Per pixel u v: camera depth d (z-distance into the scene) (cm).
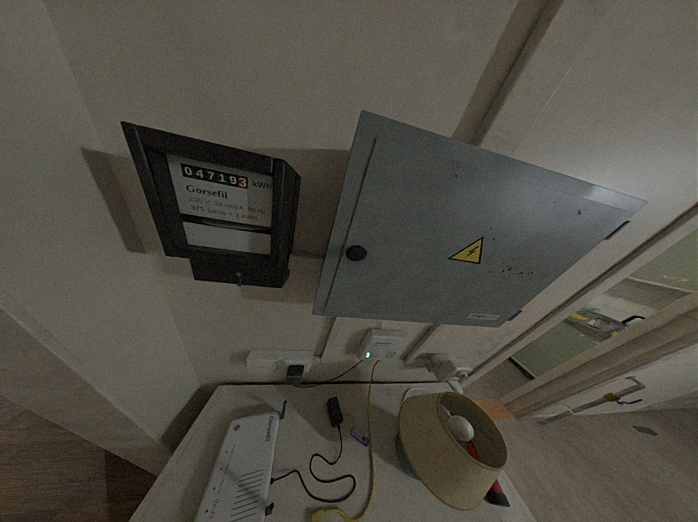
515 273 24.6
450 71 18.7
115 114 18.2
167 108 18.3
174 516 29.4
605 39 18.4
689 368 89.0
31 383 22.3
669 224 33.6
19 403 24.7
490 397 126.6
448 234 19.9
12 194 14.8
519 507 37.9
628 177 27.4
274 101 18.7
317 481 36.1
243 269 24.6
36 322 17.7
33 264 16.7
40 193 16.2
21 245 15.8
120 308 25.3
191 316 35.6
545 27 16.2
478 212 18.7
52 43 15.0
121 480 63.9
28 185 15.5
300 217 26.1
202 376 49.3
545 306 45.5
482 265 23.2
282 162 15.4
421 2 15.9
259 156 15.0
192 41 16.0
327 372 54.9
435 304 26.9
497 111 19.4
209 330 38.6
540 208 19.2
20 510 55.1
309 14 15.7
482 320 30.6
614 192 19.1
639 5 17.3
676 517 82.7
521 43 18.0
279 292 34.2
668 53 19.5
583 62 19.3
